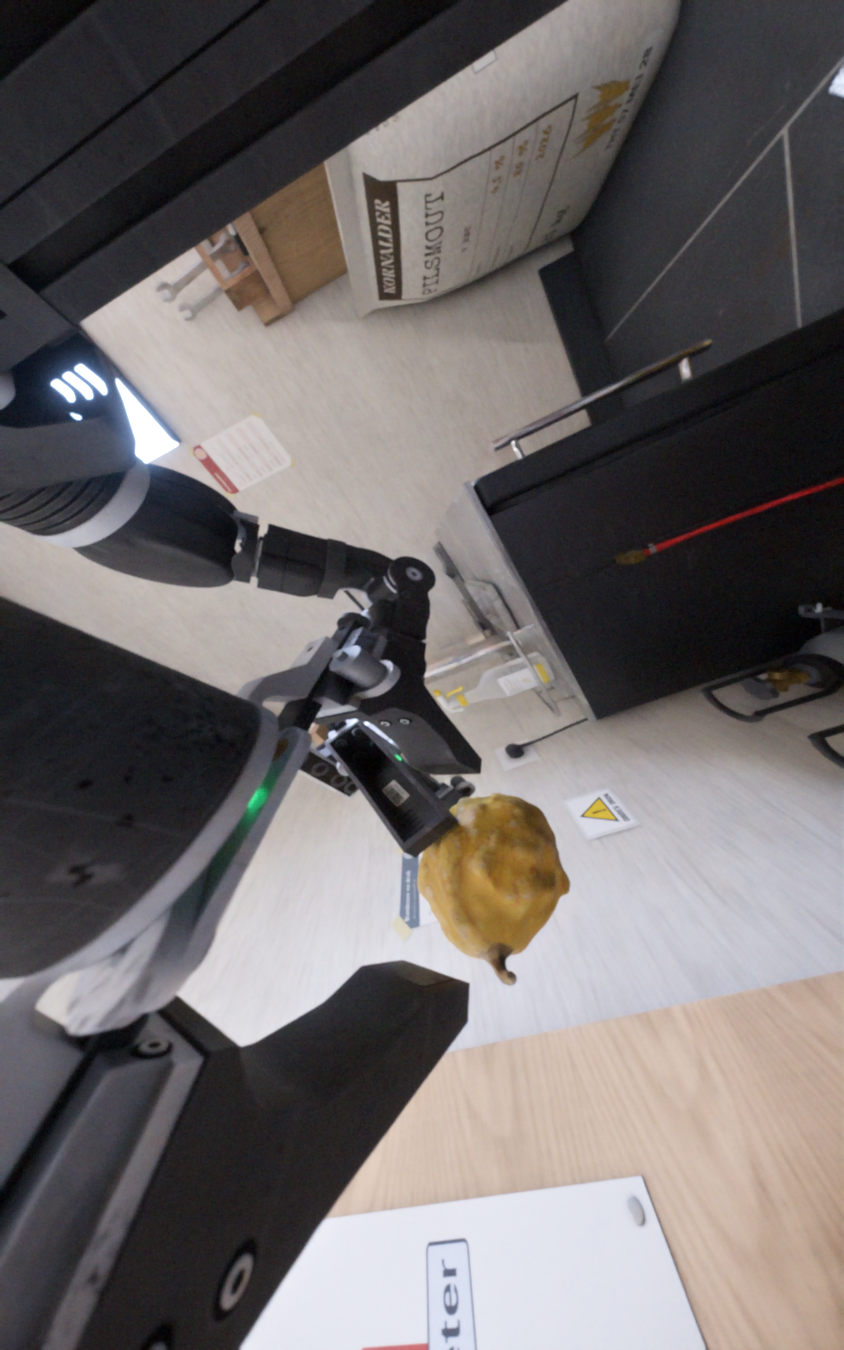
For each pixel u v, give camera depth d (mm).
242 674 1542
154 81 95
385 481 1196
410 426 1122
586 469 424
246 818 54
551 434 1153
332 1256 208
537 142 638
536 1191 201
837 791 380
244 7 90
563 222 843
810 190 545
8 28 86
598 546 459
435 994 80
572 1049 248
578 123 635
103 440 158
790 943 288
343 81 105
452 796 226
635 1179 192
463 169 640
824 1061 203
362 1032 71
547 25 536
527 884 113
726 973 287
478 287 970
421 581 353
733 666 568
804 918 298
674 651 547
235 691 1584
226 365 1024
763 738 481
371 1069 62
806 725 472
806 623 535
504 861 120
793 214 575
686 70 581
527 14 104
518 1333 167
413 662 331
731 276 691
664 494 432
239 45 94
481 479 414
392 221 708
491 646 809
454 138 599
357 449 1145
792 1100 195
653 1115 209
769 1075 206
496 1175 212
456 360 1046
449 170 634
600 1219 185
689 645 543
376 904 486
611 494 429
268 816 54
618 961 322
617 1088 224
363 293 891
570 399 1109
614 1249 177
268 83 104
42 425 145
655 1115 209
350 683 100
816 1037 211
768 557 479
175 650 1468
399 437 1135
